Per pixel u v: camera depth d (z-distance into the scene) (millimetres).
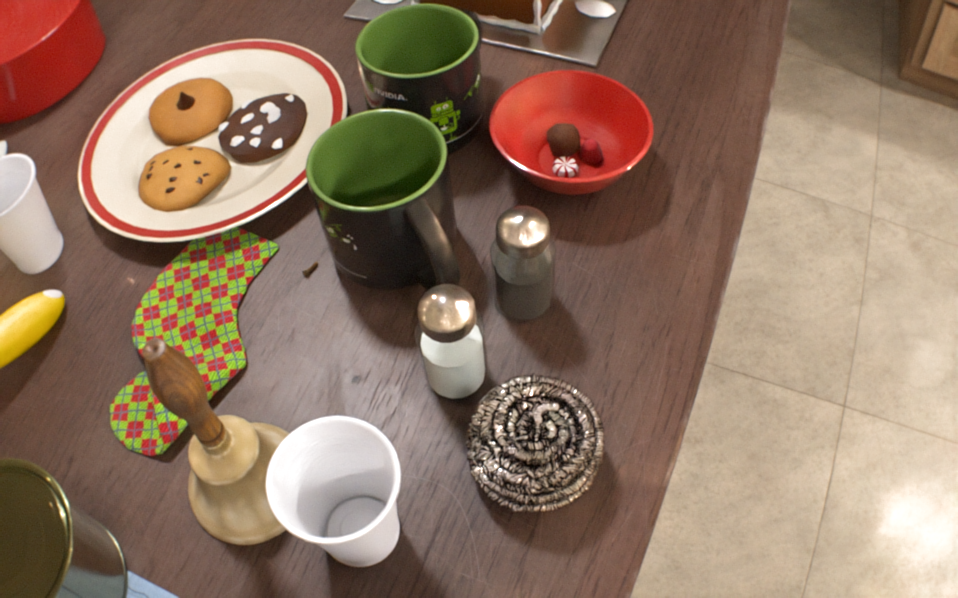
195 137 664
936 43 1532
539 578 461
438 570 468
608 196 609
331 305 572
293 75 686
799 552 1188
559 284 569
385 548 460
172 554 480
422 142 553
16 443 527
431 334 468
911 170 1594
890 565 1158
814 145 1641
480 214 607
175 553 480
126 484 507
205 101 673
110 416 533
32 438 528
